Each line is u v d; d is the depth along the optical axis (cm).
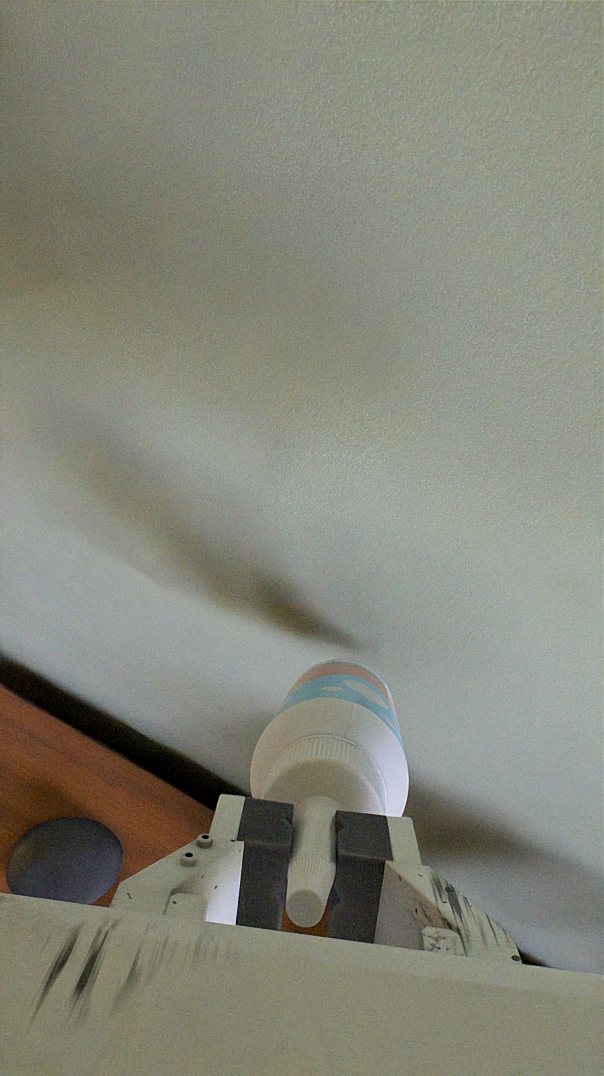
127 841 47.9
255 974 8.3
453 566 21.2
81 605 38.9
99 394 23.3
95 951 8.4
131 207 17.0
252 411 20.4
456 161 12.7
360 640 27.1
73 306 20.7
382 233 14.4
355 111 12.9
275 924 12.7
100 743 51.5
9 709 51.8
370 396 17.8
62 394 24.4
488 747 28.6
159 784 50.1
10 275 21.0
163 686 42.5
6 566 40.0
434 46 11.6
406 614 24.3
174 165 15.6
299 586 26.3
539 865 35.2
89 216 17.8
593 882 33.6
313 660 30.3
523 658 22.9
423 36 11.6
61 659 48.6
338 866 12.4
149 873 11.1
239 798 13.8
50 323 21.8
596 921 37.1
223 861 11.9
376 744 17.0
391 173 13.4
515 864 36.6
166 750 53.3
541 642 21.9
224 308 18.0
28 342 23.1
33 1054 7.0
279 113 13.6
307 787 14.9
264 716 38.1
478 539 19.8
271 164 14.5
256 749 18.0
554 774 27.6
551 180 12.2
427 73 11.9
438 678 26.4
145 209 16.8
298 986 8.2
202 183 15.6
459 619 23.0
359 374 17.5
